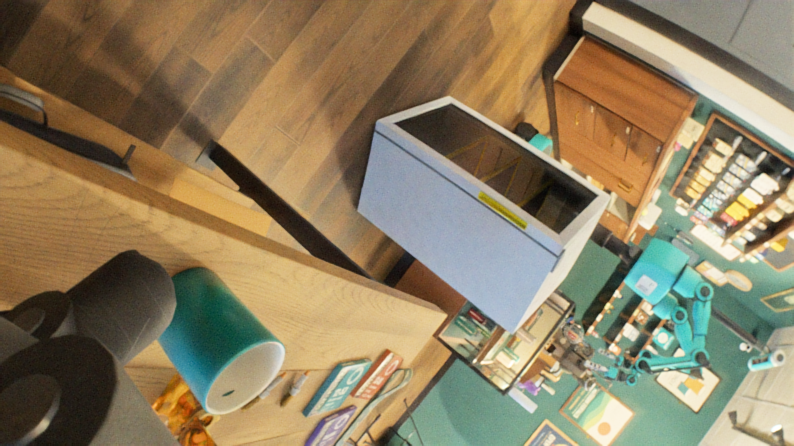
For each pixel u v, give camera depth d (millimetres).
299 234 1207
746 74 2213
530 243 1602
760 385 3871
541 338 3638
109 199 298
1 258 255
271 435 745
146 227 336
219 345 341
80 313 81
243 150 1489
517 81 2714
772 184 2318
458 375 5629
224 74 1272
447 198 1790
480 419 5396
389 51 1734
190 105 1246
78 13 883
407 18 1697
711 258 4298
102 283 86
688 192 3292
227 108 1348
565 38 2876
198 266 402
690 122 2546
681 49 2413
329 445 1033
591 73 2739
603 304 5212
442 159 1767
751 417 3602
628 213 4153
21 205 250
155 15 1023
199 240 386
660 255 2531
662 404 4679
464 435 5412
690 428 4487
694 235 4129
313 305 596
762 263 3486
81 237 296
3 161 228
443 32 1909
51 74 911
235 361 411
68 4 856
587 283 5341
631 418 4753
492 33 2199
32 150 250
